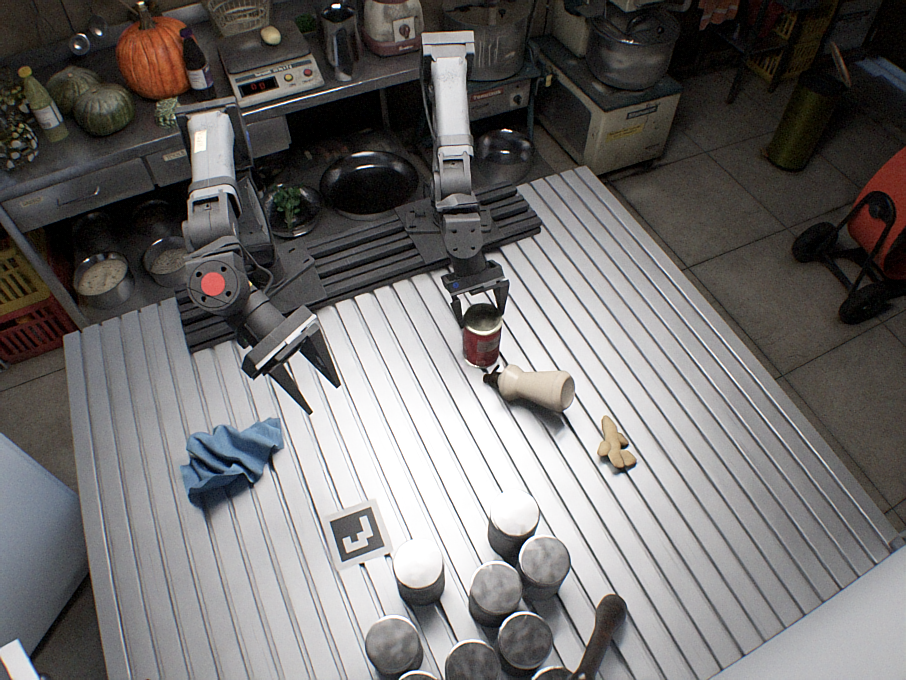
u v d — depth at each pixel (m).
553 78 2.553
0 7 1.809
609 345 1.239
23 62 1.959
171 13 2.081
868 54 3.758
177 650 0.894
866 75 3.592
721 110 3.288
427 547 0.893
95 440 1.115
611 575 0.972
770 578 0.964
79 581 1.715
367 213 2.487
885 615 0.491
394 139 2.781
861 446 2.094
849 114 3.319
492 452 1.100
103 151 1.703
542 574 0.871
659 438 1.117
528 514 0.924
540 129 3.146
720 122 3.220
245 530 1.010
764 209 2.817
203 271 0.680
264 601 0.943
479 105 2.463
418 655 0.816
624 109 2.559
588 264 1.367
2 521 1.380
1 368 2.260
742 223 2.757
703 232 2.718
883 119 3.307
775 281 2.552
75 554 1.667
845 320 2.368
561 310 1.292
